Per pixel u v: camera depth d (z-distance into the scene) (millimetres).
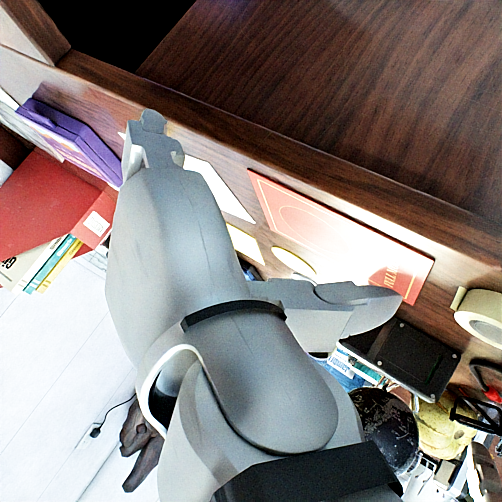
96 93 433
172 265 164
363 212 318
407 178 334
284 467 110
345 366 1760
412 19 394
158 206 176
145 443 1950
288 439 120
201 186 197
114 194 924
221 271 171
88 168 638
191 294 161
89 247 1048
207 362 136
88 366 1717
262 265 676
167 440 137
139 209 182
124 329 193
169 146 228
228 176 418
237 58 422
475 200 316
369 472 116
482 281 303
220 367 134
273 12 436
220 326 146
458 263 300
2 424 1479
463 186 322
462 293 325
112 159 606
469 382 559
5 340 1329
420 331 491
